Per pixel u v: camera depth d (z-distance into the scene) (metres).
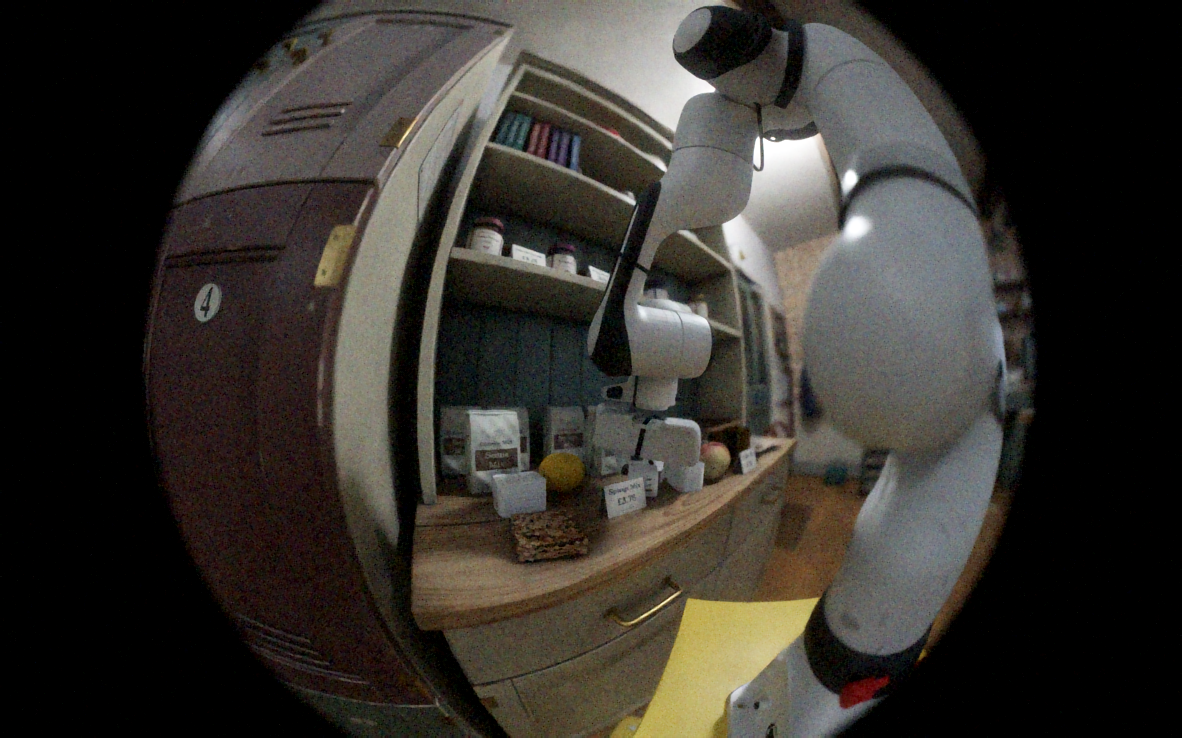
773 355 2.036
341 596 0.070
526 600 0.153
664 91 0.949
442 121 0.208
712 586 0.367
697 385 1.059
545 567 0.200
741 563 0.471
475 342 0.582
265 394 0.072
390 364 0.310
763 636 0.126
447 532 0.235
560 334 0.716
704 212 0.230
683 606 0.309
